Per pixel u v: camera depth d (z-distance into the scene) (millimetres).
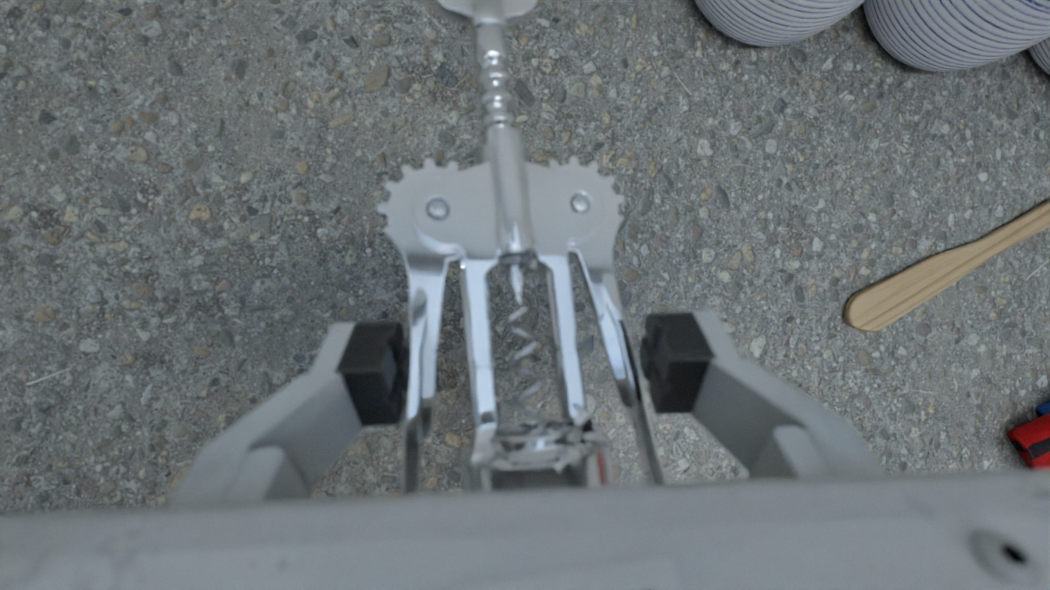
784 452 71
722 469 247
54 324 209
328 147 224
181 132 217
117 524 57
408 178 106
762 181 252
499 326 233
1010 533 54
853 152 259
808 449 72
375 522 56
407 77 230
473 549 53
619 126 243
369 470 224
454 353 230
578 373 107
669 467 243
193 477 69
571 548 53
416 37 231
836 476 63
